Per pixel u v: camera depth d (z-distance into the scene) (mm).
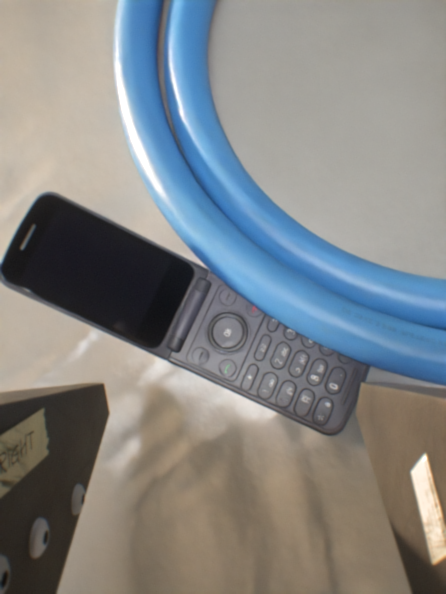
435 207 168
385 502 106
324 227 170
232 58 186
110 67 189
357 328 139
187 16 172
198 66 170
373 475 152
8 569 69
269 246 155
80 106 187
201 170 163
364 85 179
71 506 100
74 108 187
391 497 102
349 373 153
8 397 82
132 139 166
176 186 157
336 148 175
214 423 159
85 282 154
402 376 157
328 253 152
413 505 90
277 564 149
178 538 153
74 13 196
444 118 174
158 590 151
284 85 182
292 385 153
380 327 139
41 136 186
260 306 149
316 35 185
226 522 153
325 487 153
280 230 154
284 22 187
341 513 151
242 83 183
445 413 76
